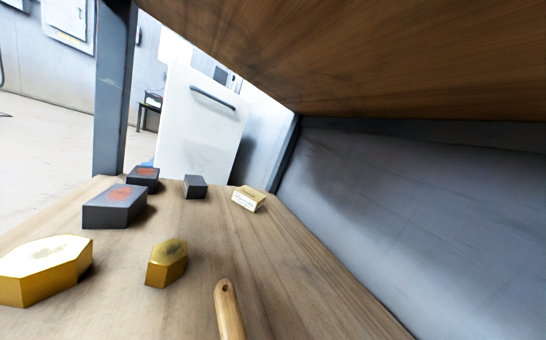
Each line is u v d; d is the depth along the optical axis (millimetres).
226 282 156
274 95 436
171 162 643
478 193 207
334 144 428
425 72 163
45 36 1683
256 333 153
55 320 113
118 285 147
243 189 430
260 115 955
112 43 241
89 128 1601
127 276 157
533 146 165
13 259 111
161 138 588
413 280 245
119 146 300
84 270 144
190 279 178
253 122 1043
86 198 232
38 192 649
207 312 154
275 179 590
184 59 2392
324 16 146
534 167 177
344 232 357
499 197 193
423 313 230
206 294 169
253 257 247
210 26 234
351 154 378
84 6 1659
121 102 274
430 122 241
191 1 197
